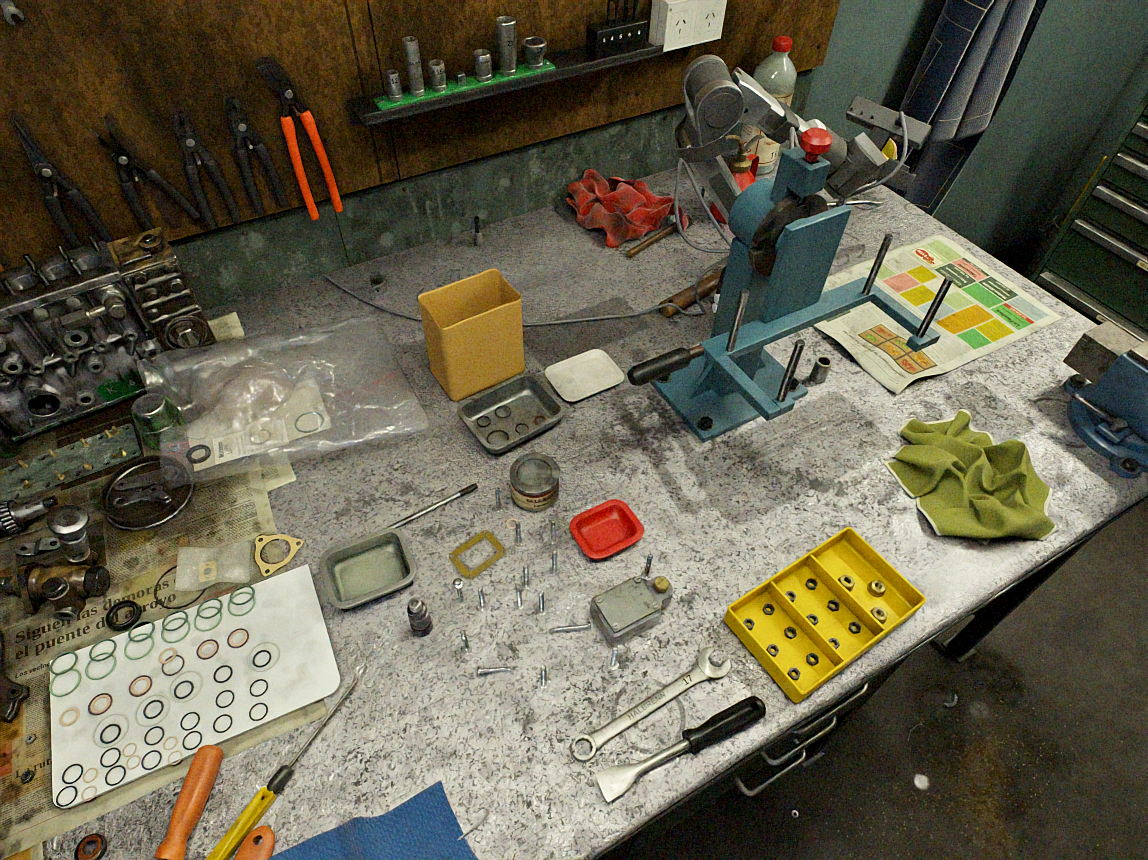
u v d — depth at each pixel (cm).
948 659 177.8
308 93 105.2
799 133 96.8
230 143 104.6
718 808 155.7
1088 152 245.7
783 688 81.2
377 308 123.3
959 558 93.1
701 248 107.4
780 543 94.2
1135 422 102.0
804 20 141.7
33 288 92.5
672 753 75.7
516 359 110.3
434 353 107.1
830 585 88.9
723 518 96.6
